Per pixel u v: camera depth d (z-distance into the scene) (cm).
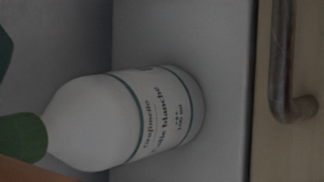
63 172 44.5
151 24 43.0
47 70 42.3
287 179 39.2
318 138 37.9
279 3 33.7
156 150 38.7
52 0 42.0
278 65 34.1
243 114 40.3
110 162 35.5
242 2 39.6
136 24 43.7
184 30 41.8
